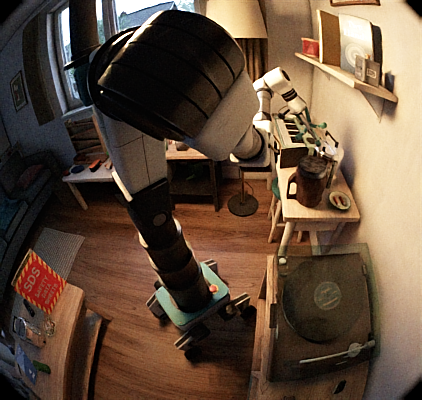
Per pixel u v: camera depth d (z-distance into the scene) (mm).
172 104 131
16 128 1779
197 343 1026
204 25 110
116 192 1791
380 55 378
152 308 996
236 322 1109
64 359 544
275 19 966
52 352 550
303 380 390
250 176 1993
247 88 187
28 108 1569
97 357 900
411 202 387
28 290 608
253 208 1724
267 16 960
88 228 1748
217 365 912
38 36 813
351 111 764
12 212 1361
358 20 322
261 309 1003
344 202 758
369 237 650
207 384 817
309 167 690
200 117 155
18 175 1774
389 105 443
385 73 399
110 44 166
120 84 117
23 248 1581
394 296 394
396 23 162
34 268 672
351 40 424
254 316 1124
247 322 1101
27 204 1601
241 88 179
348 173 877
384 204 554
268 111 604
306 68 1204
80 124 1488
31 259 658
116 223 1767
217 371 882
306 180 696
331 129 1060
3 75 1041
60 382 412
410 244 373
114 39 165
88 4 141
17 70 1103
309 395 336
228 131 210
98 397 635
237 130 224
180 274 612
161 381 828
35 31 721
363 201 723
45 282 735
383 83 437
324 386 346
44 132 1846
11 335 735
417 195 354
